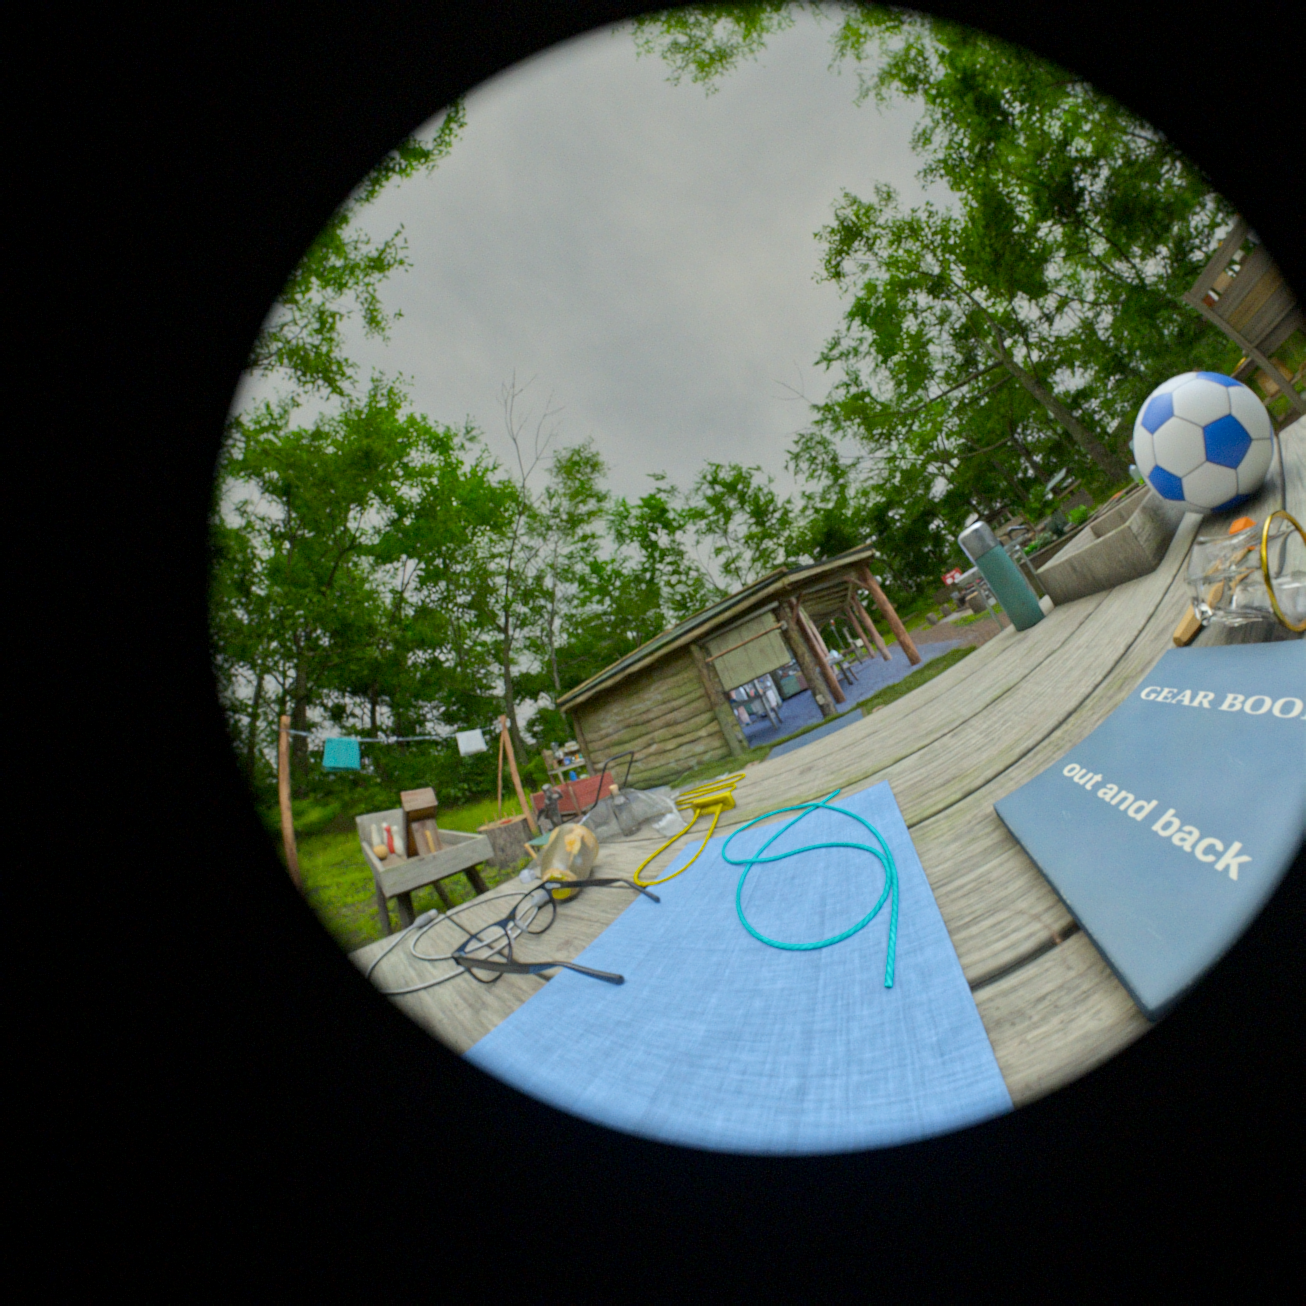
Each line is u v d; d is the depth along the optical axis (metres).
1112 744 0.086
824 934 0.084
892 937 0.066
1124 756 0.072
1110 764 0.076
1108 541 0.266
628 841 0.301
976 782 0.166
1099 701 0.137
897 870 0.118
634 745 3.581
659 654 3.762
